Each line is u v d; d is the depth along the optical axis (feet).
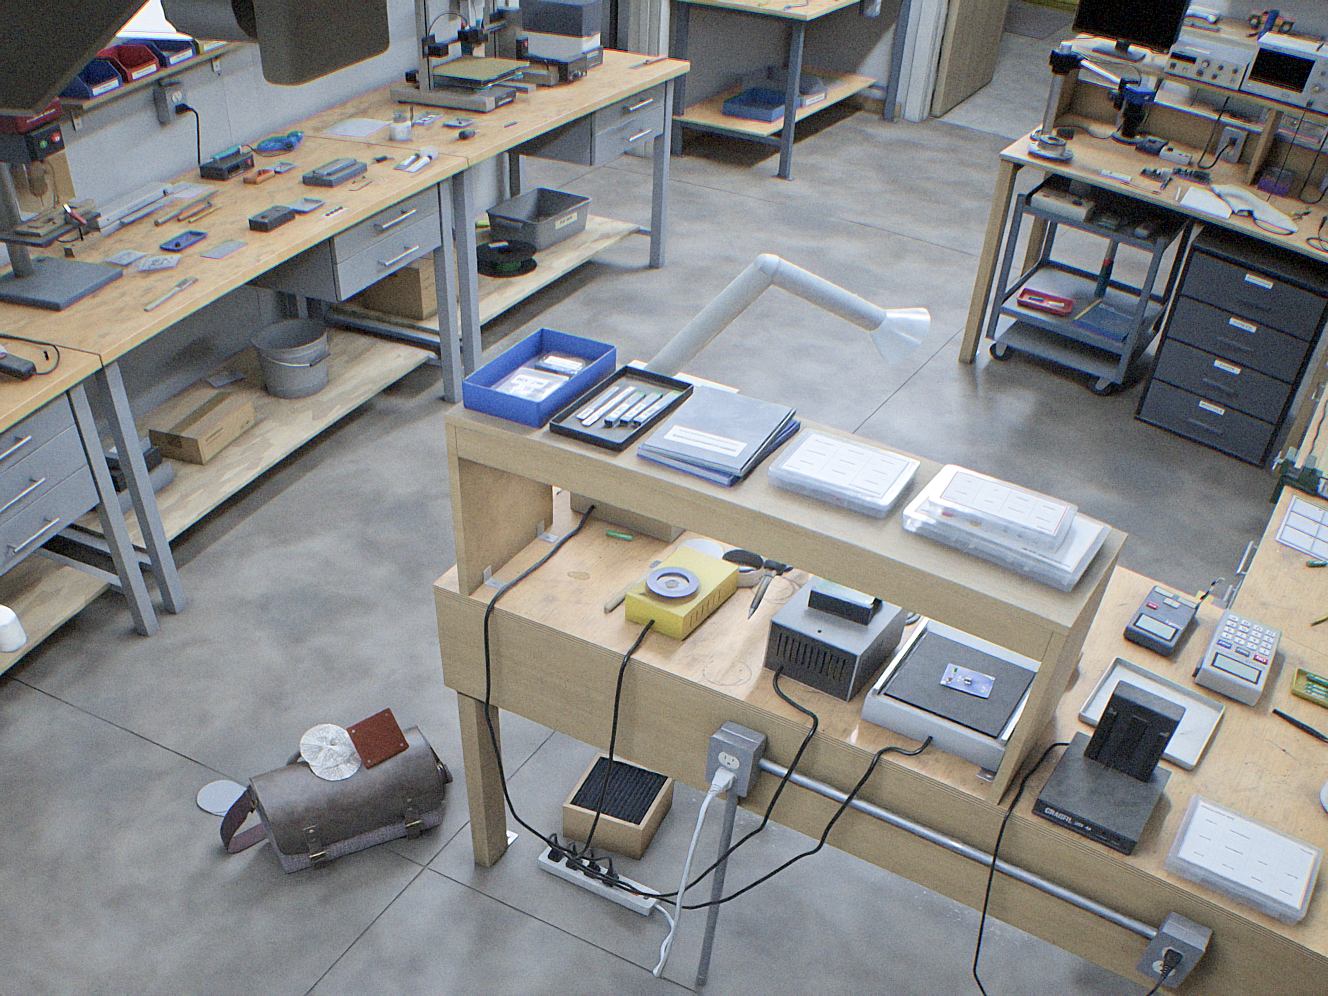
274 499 11.739
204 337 11.865
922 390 12.713
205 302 8.779
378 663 10.492
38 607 10.176
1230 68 9.670
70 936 9.111
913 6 15.803
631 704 6.919
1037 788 6.127
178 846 9.522
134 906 9.240
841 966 8.889
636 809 9.167
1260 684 6.349
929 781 6.189
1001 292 12.225
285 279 10.288
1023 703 6.106
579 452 5.620
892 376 12.856
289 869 9.267
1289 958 5.746
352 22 0.738
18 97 0.626
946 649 6.348
